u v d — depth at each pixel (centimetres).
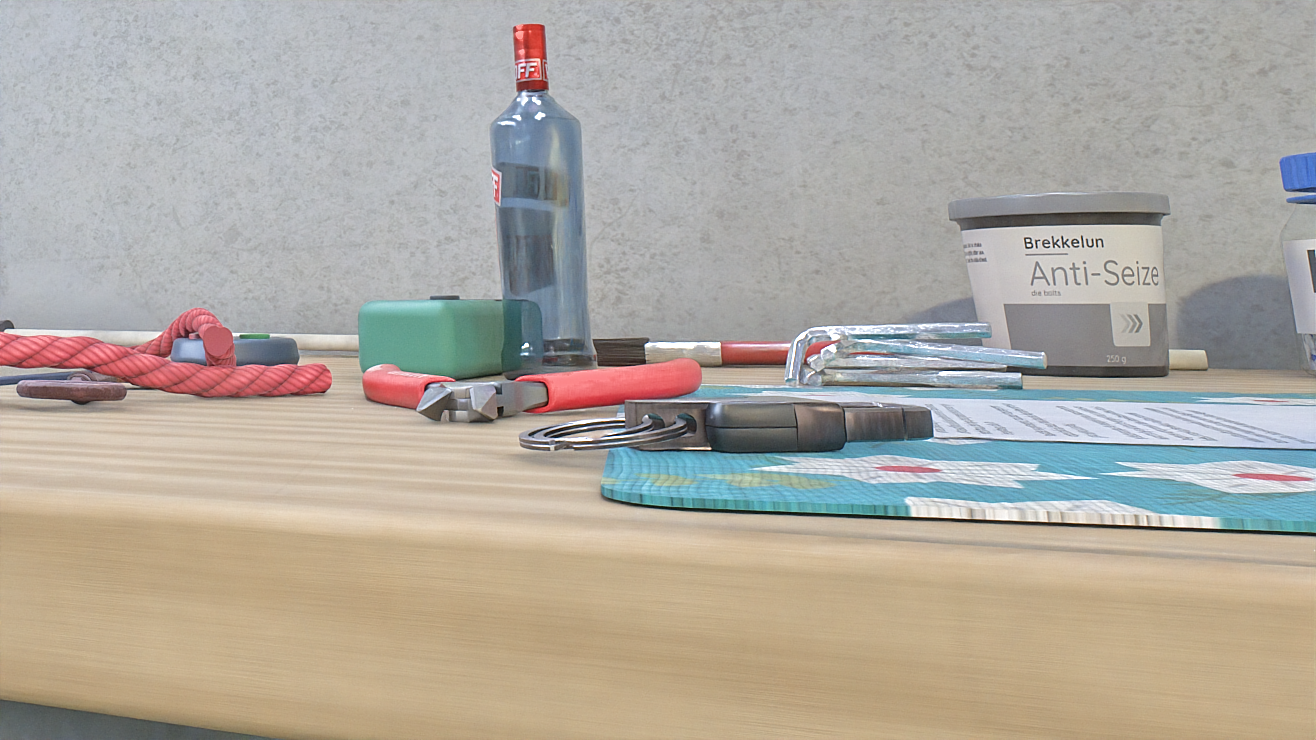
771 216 83.1
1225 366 72.3
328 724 22.3
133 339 93.6
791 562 19.9
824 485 24.3
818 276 81.4
